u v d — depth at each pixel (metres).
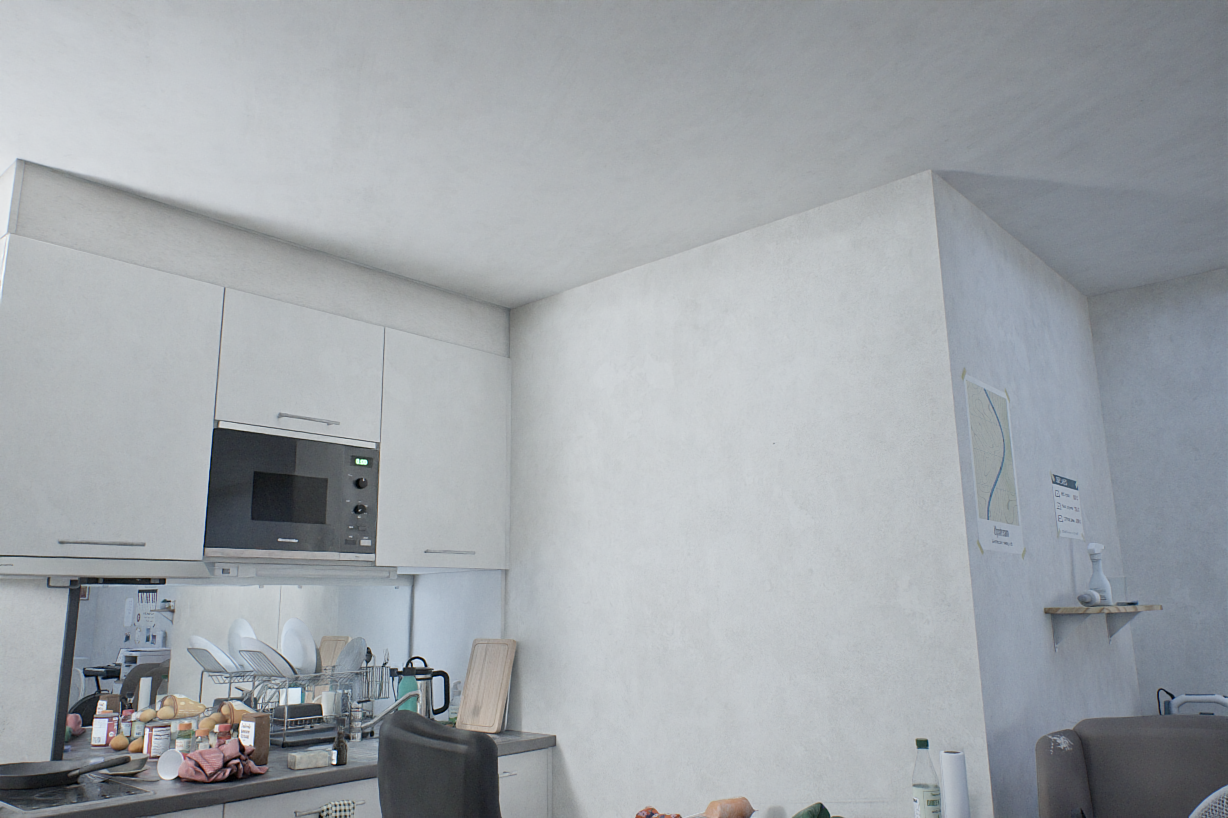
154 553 2.631
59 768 2.604
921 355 2.608
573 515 3.435
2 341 2.426
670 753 2.980
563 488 3.492
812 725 2.661
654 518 3.172
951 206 2.759
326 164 2.591
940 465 2.523
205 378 2.822
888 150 2.561
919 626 2.495
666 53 2.095
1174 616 3.449
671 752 2.978
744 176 2.702
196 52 2.064
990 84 2.242
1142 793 2.174
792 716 2.708
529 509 3.601
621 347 3.400
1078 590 3.115
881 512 2.618
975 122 2.418
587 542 3.367
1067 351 3.476
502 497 3.652
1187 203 2.934
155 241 2.784
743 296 3.060
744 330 3.036
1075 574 3.117
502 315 3.823
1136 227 3.117
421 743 1.778
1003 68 2.175
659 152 2.552
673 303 3.262
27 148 2.476
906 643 2.512
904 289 2.674
